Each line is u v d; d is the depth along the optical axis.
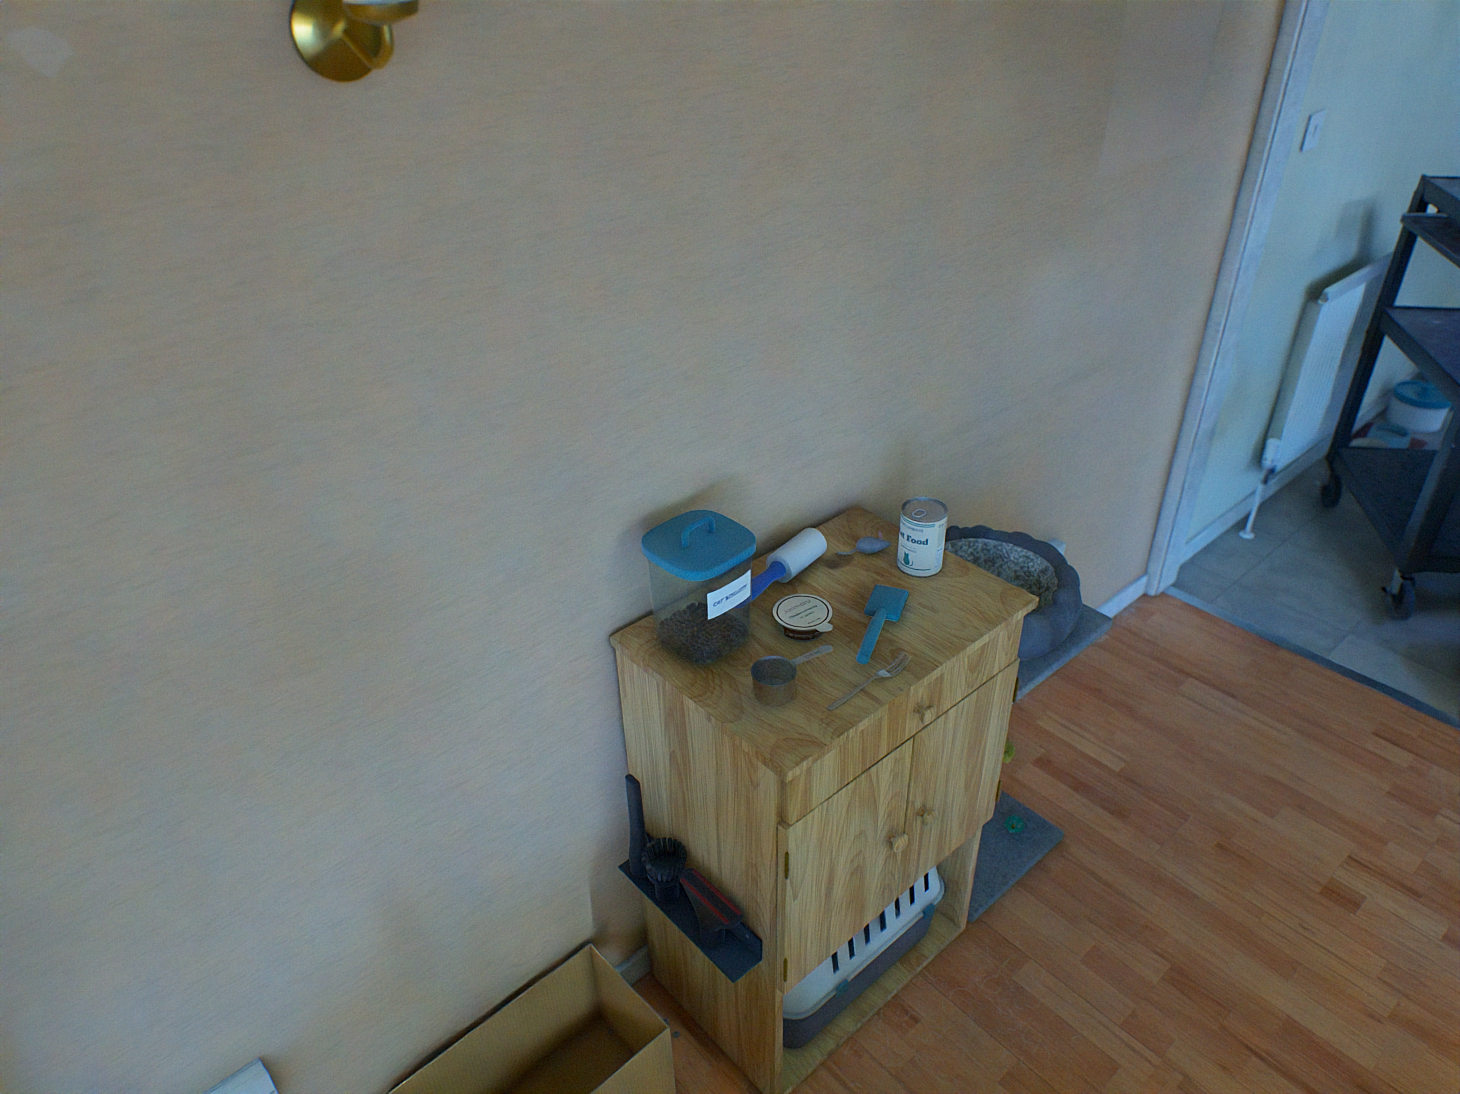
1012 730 2.610
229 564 1.139
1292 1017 1.959
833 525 1.824
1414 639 2.881
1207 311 2.598
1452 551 2.891
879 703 1.441
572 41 1.159
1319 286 3.058
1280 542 3.292
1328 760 2.506
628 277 1.345
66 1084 1.271
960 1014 1.976
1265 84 2.307
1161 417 2.674
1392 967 2.043
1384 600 3.031
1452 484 2.730
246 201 1.000
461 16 1.066
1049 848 2.280
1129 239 2.185
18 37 0.836
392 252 1.119
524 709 1.541
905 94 1.552
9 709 1.045
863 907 1.693
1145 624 2.956
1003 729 1.784
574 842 1.752
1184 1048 1.912
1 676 1.027
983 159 1.742
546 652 1.523
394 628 1.323
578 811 1.725
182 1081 1.392
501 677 1.483
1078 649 1.911
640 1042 1.869
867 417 1.819
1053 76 1.778
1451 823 2.340
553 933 1.818
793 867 1.471
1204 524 3.233
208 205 0.980
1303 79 2.323
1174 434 2.778
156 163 0.937
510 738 1.546
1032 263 1.972
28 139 0.868
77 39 0.862
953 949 2.093
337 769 1.353
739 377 1.560
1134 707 2.672
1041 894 2.199
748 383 1.579
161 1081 1.368
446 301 1.185
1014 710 2.670
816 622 1.542
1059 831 2.304
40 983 1.192
